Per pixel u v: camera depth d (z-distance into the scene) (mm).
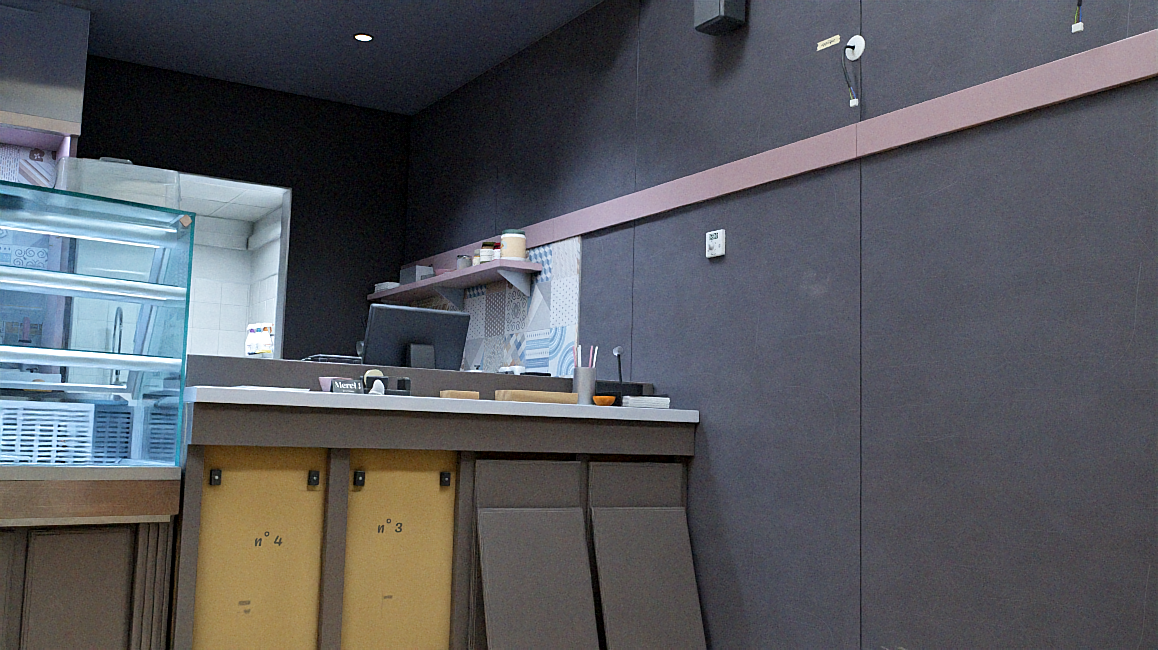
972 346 2740
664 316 3870
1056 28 2607
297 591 2999
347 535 3085
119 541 2761
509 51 5010
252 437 2900
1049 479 2527
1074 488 2472
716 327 3615
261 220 8543
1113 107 2465
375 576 3118
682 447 3633
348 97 5759
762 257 3447
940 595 2762
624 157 4174
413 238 5890
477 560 3233
